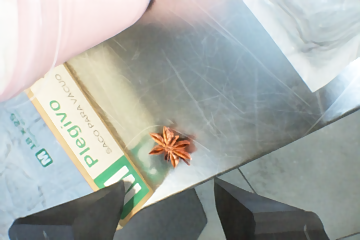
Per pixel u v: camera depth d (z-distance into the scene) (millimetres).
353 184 1097
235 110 236
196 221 1331
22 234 137
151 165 286
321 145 1099
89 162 259
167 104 258
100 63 270
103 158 271
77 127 265
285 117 223
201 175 268
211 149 256
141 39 247
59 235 137
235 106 235
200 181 271
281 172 1196
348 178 1097
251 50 216
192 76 241
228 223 179
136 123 276
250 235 144
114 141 287
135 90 265
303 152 1134
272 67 215
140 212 1073
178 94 251
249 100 229
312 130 219
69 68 285
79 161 253
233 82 229
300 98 214
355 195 1107
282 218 135
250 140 240
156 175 288
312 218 134
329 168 1114
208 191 1361
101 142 276
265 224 134
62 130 253
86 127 272
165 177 284
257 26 209
